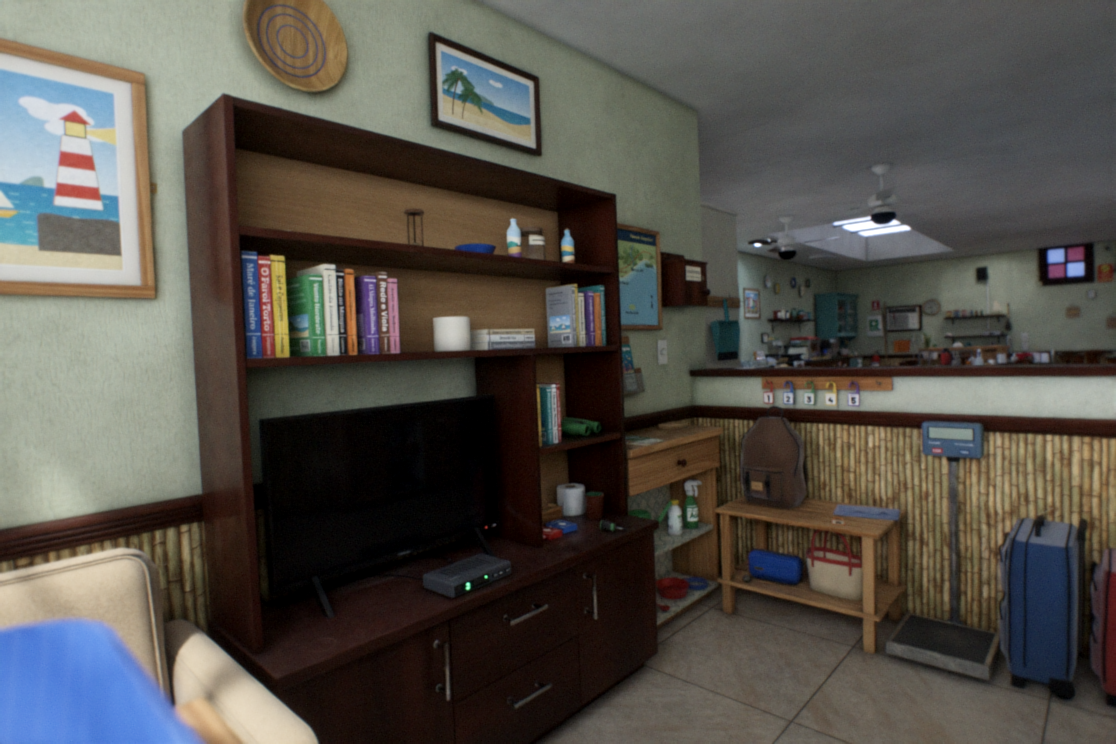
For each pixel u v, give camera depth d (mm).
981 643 2139
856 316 10823
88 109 1308
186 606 1445
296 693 1227
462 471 1850
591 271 2122
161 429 1416
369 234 1783
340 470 1560
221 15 1516
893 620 2499
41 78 1247
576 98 2520
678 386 3078
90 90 1310
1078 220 6841
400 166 1719
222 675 1118
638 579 2101
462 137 2080
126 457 1364
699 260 3243
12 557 1205
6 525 1209
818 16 2319
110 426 1342
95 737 328
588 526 2124
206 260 1348
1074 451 2126
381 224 1813
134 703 285
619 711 1958
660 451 2422
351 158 1630
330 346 1453
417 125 1946
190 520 1446
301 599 1548
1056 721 1785
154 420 1405
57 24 1273
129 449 1368
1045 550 1896
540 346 2305
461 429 1848
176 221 1442
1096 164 4520
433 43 1956
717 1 2196
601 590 1951
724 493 3078
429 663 1465
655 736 1822
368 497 1618
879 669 2132
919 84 2981
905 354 10356
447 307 1989
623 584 2037
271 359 1309
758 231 6857
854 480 2646
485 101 2133
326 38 1708
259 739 937
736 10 2260
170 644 1266
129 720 288
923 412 2454
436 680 1479
